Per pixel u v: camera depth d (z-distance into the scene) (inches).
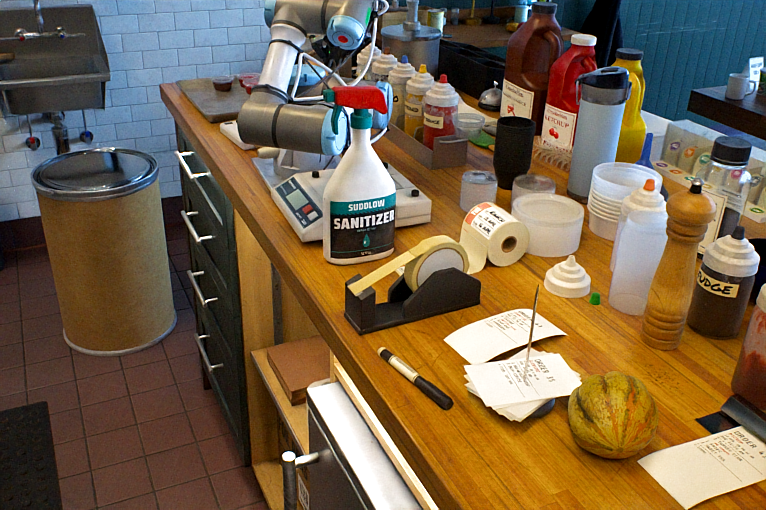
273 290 73.60
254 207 55.03
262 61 139.41
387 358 38.42
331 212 45.87
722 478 31.84
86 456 90.45
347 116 48.78
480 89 79.94
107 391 101.29
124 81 130.61
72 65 122.01
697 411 35.98
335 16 49.26
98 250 100.53
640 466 32.60
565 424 34.88
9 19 117.58
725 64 190.56
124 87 131.05
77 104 115.84
